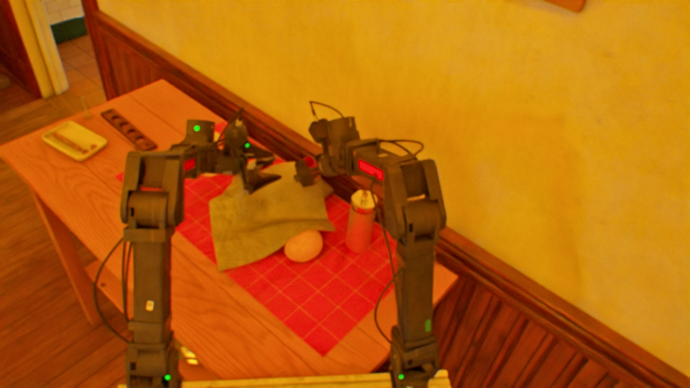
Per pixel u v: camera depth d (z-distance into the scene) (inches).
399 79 46.94
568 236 42.91
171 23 68.22
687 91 31.87
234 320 43.84
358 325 44.50
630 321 42.79
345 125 42.79
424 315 35.06
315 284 47.24
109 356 76.80
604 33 33.51
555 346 49.13
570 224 42.22
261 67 59.77
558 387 51.67
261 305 45.16
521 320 50.61
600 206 39.65
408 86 46.64
